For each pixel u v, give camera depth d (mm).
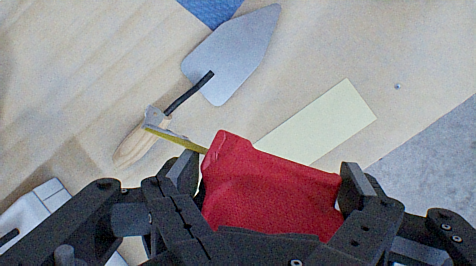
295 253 92
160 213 99
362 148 397
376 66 385
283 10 397
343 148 401
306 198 144
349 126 396
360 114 393
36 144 475
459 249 92
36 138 474
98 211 109
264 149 417
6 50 468
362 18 382
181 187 137
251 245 95
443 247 100
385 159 1161
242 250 93
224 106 421
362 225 96
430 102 378
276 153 415
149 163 446
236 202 148
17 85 471
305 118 404
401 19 375
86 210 107
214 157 155
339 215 139
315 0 389
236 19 386
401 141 388
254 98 413
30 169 481
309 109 403
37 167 479
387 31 379
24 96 470
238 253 91
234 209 147
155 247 106
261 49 385
